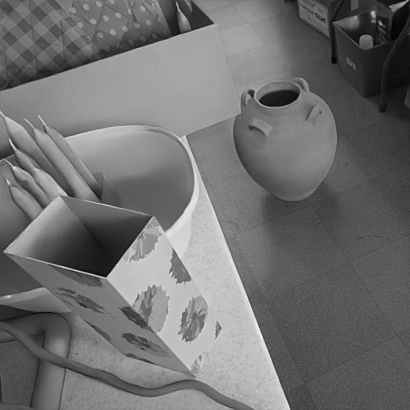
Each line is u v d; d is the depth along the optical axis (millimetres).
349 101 1895
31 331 391
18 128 377
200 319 357
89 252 322
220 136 1783
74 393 369
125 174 496
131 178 500
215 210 1525
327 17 2129
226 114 594
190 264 448
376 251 1382
